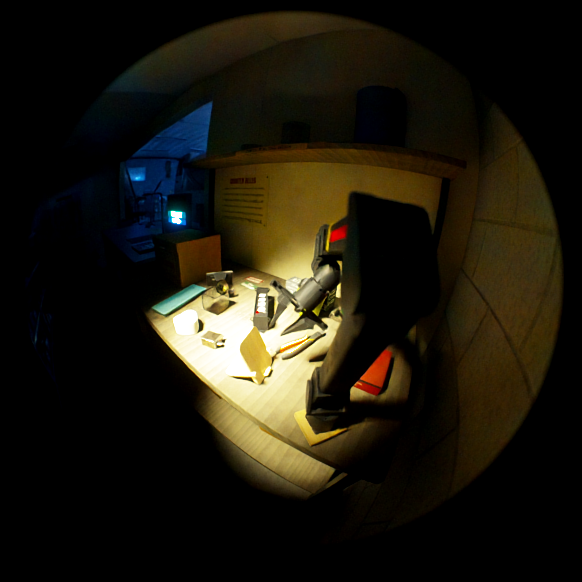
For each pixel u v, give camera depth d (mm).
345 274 188
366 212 164
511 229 259
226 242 1312
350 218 180
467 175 507
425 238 164
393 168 650
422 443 351
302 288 433
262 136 922
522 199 199
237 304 826
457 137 469
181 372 1167
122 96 772
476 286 441
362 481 569
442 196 564
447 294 686
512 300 228
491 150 325
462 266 605
